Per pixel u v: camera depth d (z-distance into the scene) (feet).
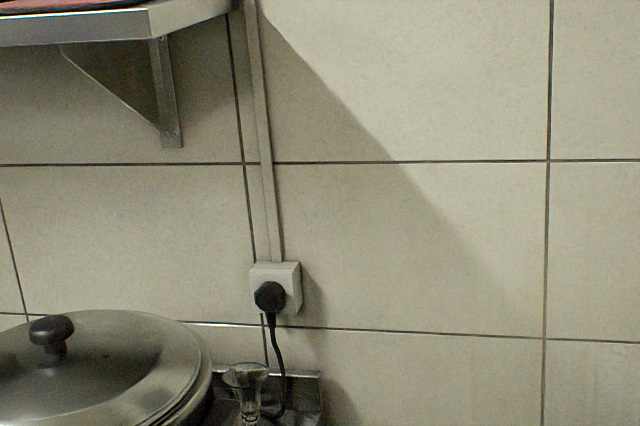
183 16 2.710
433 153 3.279
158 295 3.873
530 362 3.517
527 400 3.589
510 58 3.068
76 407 2.483
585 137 3.108
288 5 3.204
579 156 3.140
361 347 3.700
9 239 3.976
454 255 3.421
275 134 3.419
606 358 3.423
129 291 3.906
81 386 2.572
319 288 3.640
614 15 2.924
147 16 2.462
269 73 3.327
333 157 3.393
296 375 3.684
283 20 3.231
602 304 3.339
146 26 2.474
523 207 3.271
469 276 3.440
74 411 2.467
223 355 3.908
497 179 3.255
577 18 2.958
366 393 3.785
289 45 3.262
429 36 3.113
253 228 3.611
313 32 3.219
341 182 3.426
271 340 3.561
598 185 3.163
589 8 2.936
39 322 2.747
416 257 3.468
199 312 3.850
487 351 3.549
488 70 3.105
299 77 3.301
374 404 3.797
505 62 3.078
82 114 3.612
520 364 3.533
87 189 3.750
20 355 2.757
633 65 2.970
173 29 2.633
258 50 3.270
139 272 3.851
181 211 3.670
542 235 3.294
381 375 3.729
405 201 3.386
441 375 3.650
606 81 3.014
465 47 3.095
